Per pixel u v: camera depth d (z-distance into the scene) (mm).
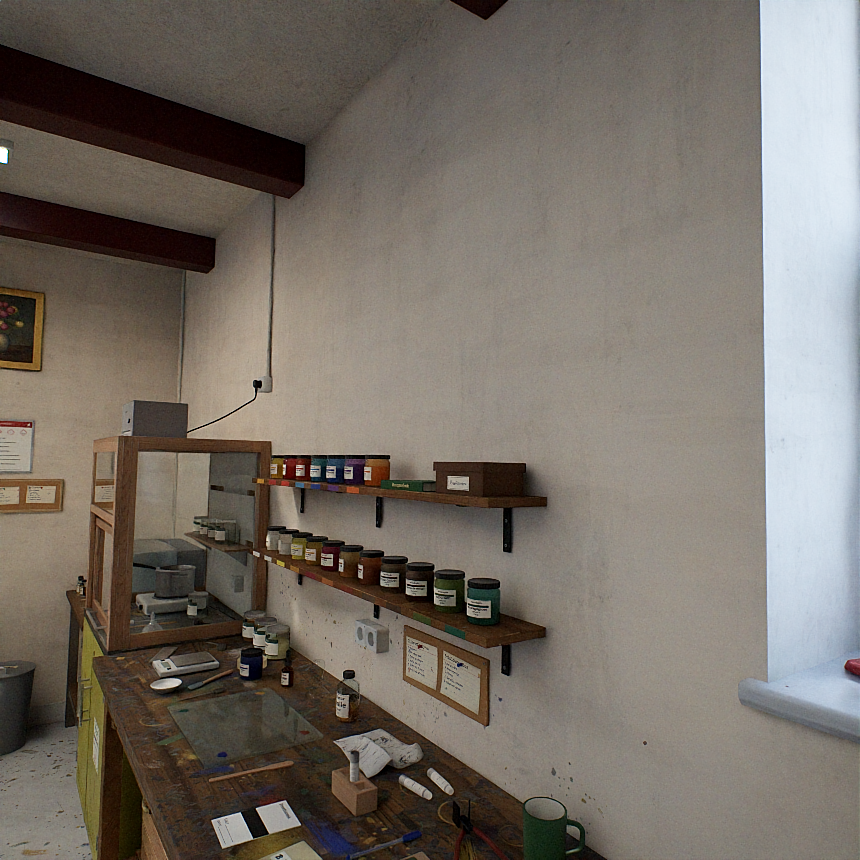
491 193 1493
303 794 1314
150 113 2156
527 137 1396
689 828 996
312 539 1980
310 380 2342
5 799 2878
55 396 3800
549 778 1250
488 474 1256
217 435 3344
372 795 1256
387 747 1536
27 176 2812
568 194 1283
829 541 1035
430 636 1599
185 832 1172
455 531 1548
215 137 2283
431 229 1703
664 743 1040
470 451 1514
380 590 1610
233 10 1750
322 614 2159
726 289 988
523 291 1383
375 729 1643
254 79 2066
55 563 3770
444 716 1550
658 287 1093
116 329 4008
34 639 3695
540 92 1368
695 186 1042
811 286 1030
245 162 2344
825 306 1057
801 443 990
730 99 997
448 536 1572
